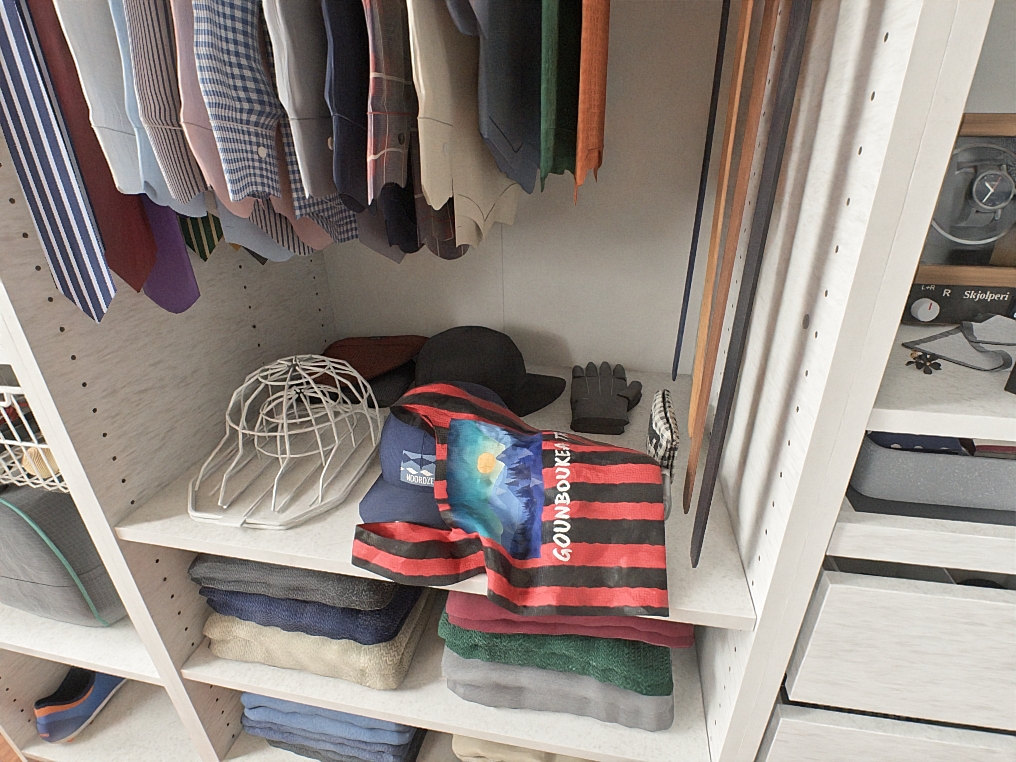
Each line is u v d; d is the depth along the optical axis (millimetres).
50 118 429
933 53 277
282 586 629
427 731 851
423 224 488
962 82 280
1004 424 358
